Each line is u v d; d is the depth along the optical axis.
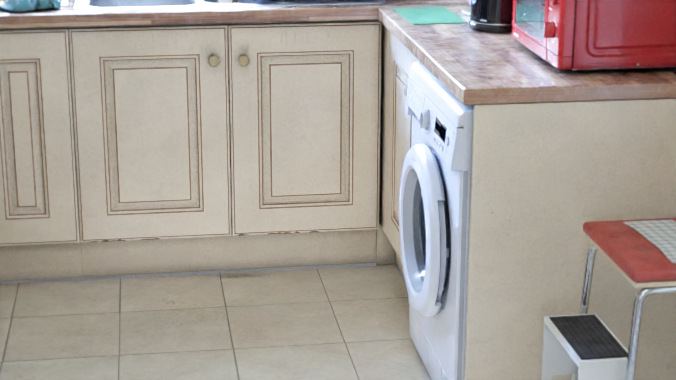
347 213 4.551
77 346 4.024
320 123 4.448
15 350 3.995
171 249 4.563
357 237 4.646
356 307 4.321
